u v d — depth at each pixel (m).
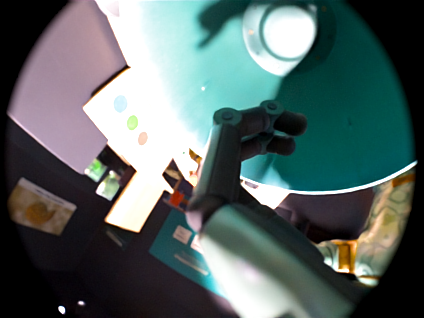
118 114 0.481
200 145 0.234
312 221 2.479
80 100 0.383
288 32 0.206
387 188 0.227
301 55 0.228
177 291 2.401
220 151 0.055
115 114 0.469
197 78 0.233
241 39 0.259
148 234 3.068
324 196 1.717
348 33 0.149
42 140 0.307
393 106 0.096
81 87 0.371
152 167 0.757
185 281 2.501
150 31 0.133
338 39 0.174
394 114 0.095
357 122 0.153
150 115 0.630
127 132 0.545
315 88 0.241
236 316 2.058
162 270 2.640
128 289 2.430
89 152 0.471
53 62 0.266
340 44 0.175
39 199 1.786
